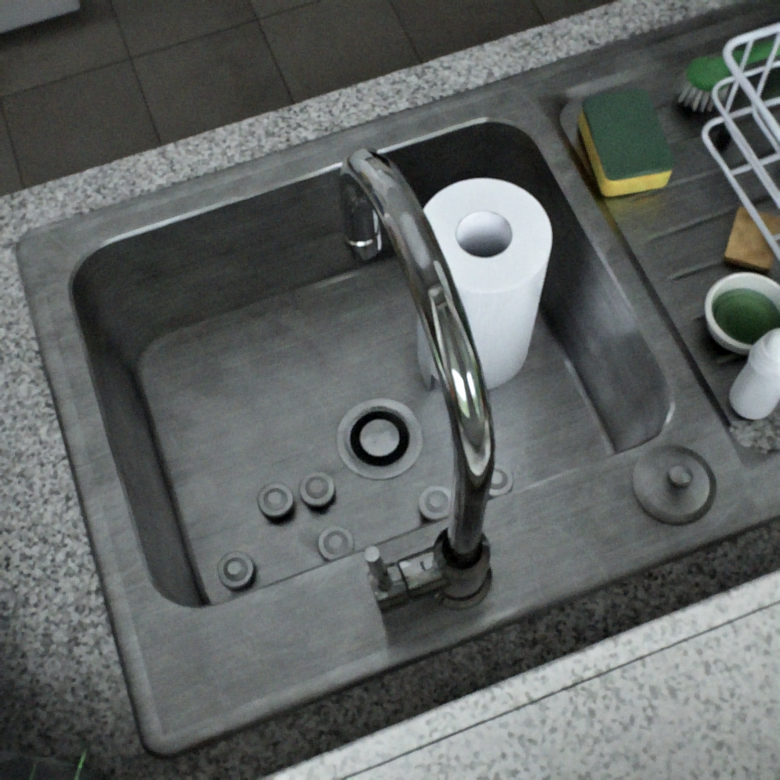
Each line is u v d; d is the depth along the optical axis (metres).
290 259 1.040
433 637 0.759
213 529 0.980
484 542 0.708
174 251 0.963
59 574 0.792
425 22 2.223
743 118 0.959
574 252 0.947
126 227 0.924
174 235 0.944
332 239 1.037
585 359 1.003
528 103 0.970
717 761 0.589
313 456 1.009
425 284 0.481
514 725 0.601
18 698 0.753
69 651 0.767
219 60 2.196
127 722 0.744
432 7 2.240
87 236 0.921
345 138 0.957
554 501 0.802
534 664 0.752
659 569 0.779
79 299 0.917
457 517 0.608
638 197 0.925
